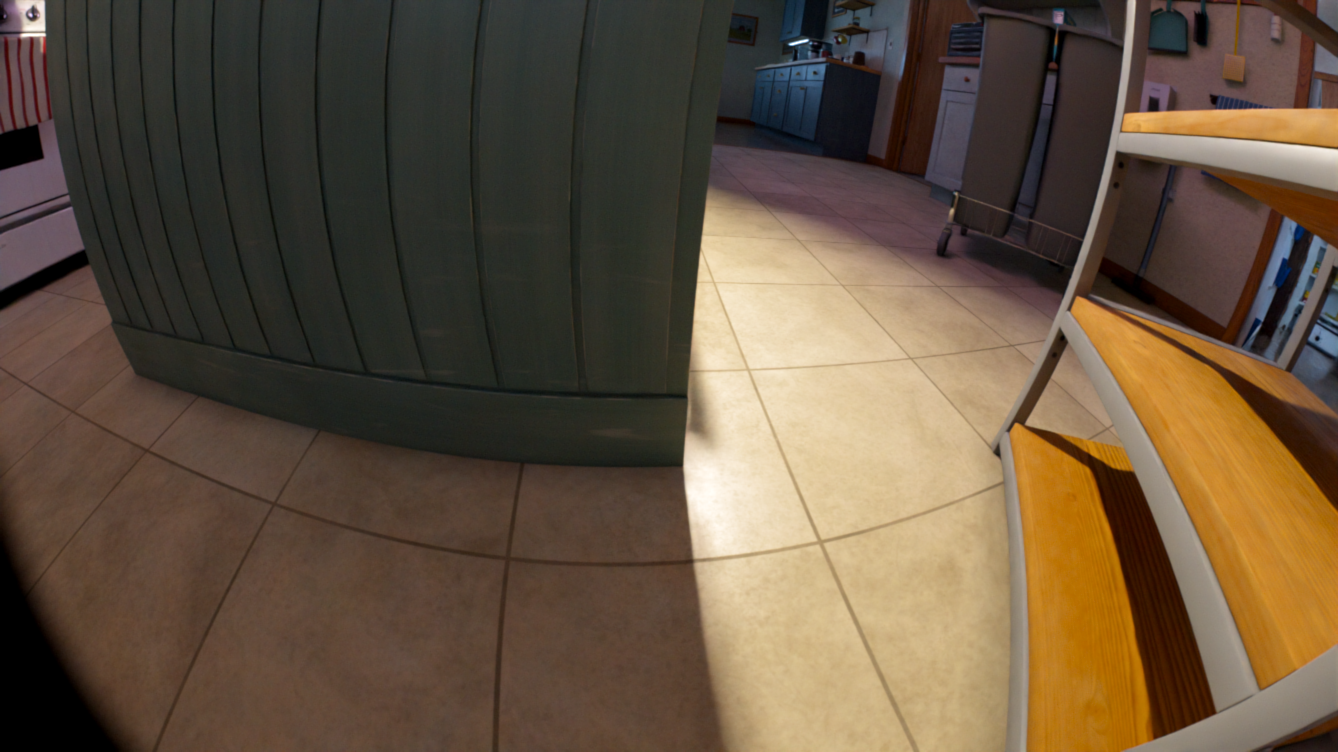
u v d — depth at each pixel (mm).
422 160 247
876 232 1472
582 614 242
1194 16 834
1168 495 137
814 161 3165
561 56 250
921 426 535
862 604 284
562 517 331
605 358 354
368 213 246
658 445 408
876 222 1615
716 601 280
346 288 260
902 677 209
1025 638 197
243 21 130
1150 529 253
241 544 128
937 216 1971
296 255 230
